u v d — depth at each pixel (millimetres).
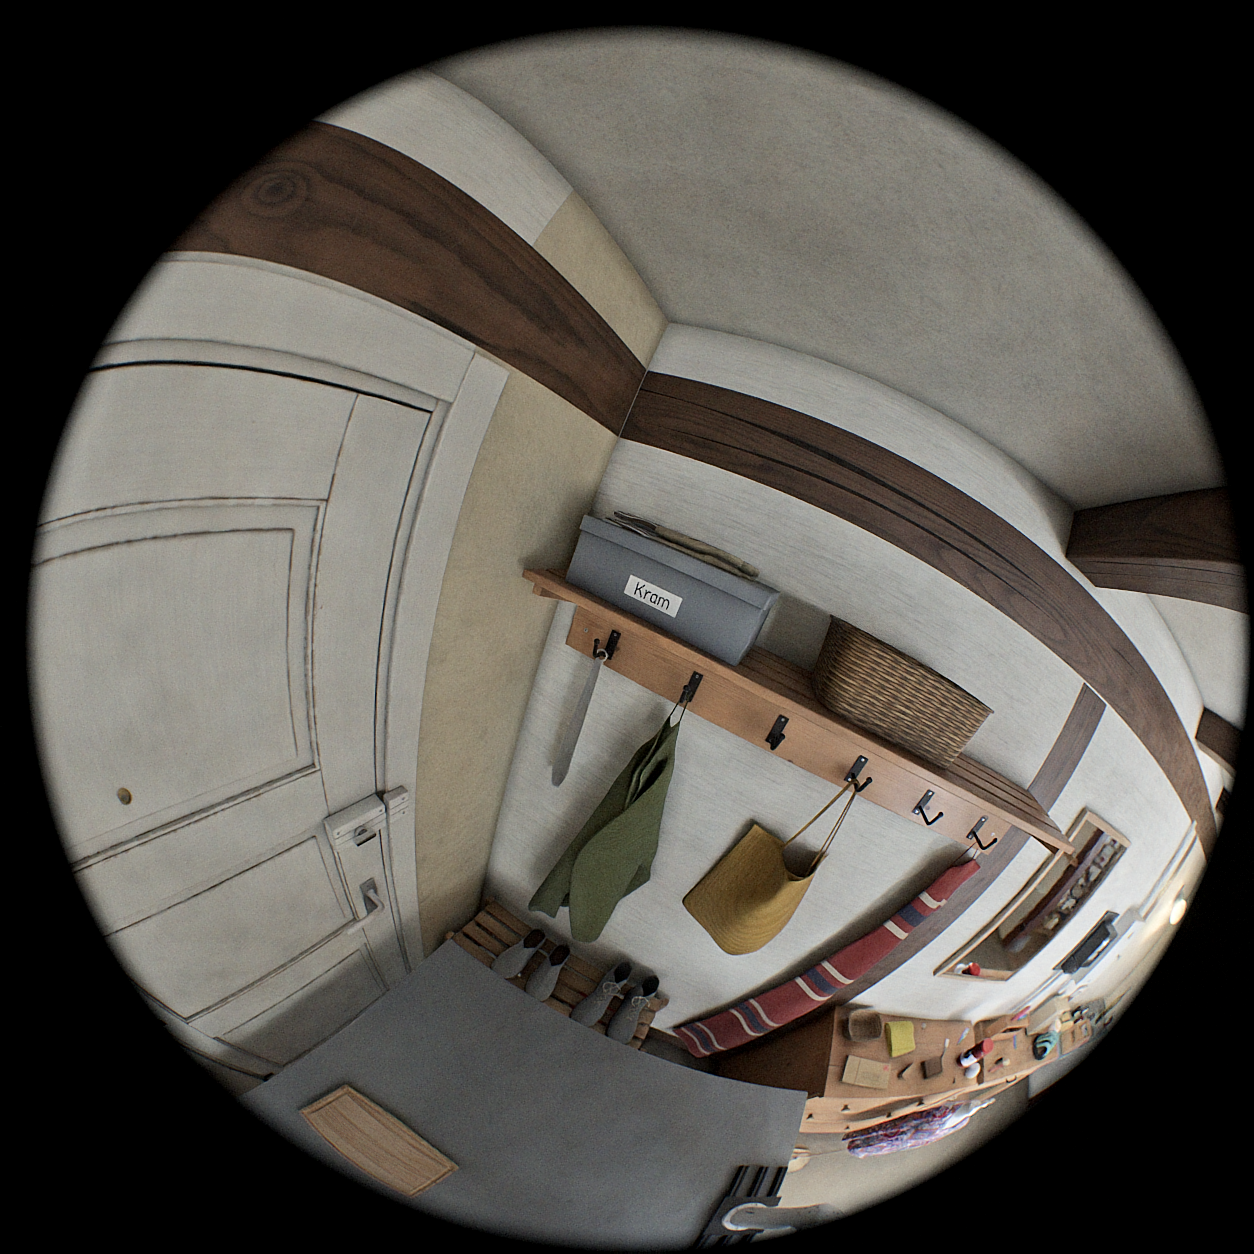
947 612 590
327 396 245
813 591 690
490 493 544
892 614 636
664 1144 305
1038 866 502
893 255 225
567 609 893
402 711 549
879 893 703
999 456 481
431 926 947
